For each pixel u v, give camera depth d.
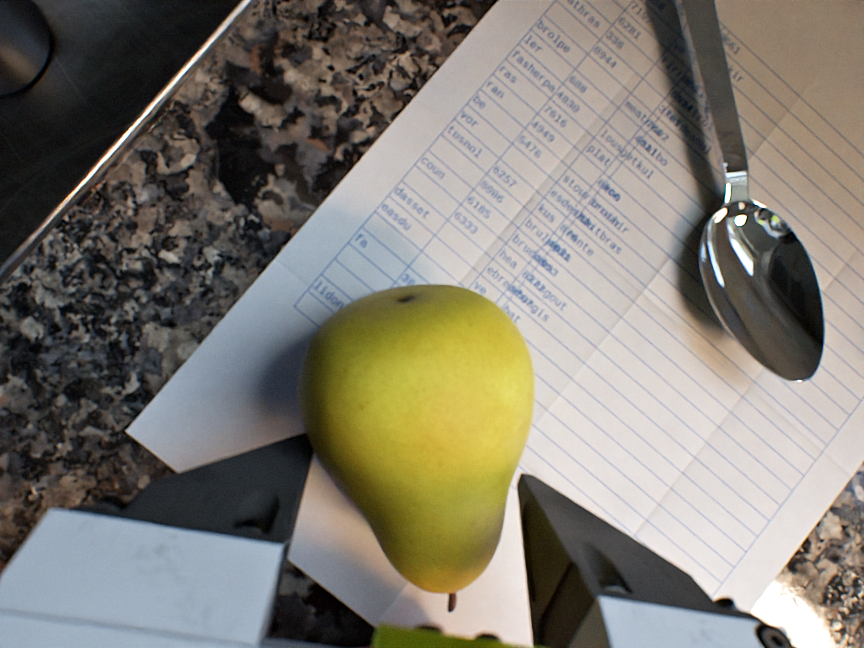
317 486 0.200
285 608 0.199
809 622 0.217
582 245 0.209
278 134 0.200
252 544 0.111
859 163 0.219
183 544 0.108
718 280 0.209
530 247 0.207
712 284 0.206
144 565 0.102
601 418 0.209
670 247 0.212
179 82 0.193
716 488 0.213
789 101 0.217
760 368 0.215
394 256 0.202
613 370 0.210
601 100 0.210
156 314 0.196
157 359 0.196
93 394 0.194
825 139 0.218
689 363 0.213
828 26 0.218
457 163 0.205
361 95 0.203
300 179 0.200
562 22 0.209
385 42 0.203
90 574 0.099
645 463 0.211
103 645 0.089
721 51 0.201
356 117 0.202
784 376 0.195
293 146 0.200
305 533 0.199
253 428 0.198
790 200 0.217
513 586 0.206
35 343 0.192
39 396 0.192
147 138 0.196
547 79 0.208
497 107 0.206
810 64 0.218
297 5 0.201
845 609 0.219
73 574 0.098
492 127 0.206
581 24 0.209
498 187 0.206
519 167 0.207
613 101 0.210
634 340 0.211
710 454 0.213
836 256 0.218
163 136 0.196
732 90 0.201
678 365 0.212
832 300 0.218
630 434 0.210
